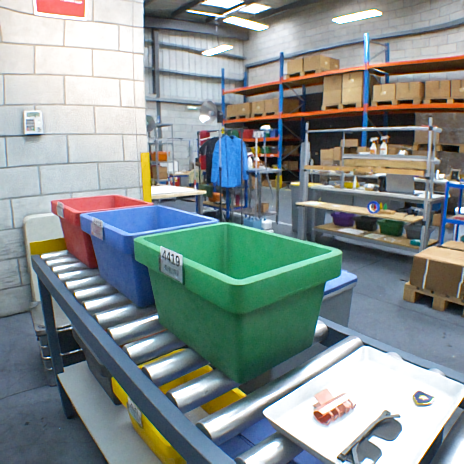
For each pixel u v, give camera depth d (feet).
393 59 28.946
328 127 35.241
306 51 35.532
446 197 10.785
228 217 19.987
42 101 8.191
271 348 2.207
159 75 36.842
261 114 37.852
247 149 39.226
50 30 7.945
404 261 12.558
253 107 37.534
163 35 36.327
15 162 8.043
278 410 1.817
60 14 7.992
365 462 1.467
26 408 5.216
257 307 1.890
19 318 8.336
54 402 5.435
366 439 1.605
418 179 18.443
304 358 4.271
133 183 10.022
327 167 12.962
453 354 6.598
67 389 4.548
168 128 37.771
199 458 1.652
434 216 18.195
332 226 15.010
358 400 1.925
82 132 8.935
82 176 9.118
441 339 7.222
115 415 4.115
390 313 8.607
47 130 8.396
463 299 8.231
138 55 9.510
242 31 41.415
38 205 8.543
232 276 3.227
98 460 4.325
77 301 3.380
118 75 9.267
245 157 17.828
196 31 37.314
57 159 8.661
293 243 2.654
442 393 1.895
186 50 38.312
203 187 19.340
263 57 40.677
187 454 1.754
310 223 16.232
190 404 2.050
